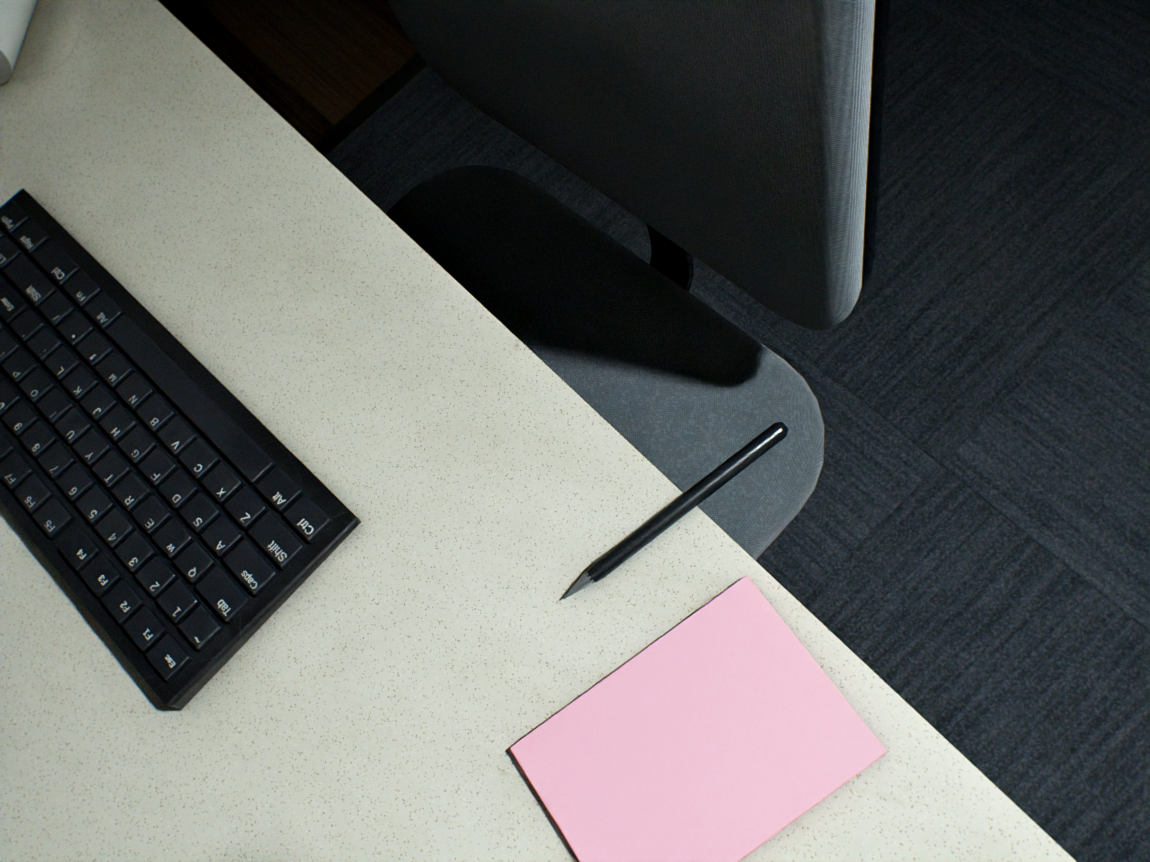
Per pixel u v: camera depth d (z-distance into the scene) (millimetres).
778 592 510
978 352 1297
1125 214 1317
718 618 506
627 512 541
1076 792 1106
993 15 1461
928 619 1200
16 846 553
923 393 1294
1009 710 1148
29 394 633
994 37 1448
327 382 611
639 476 547
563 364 890
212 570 563
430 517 566
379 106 1654
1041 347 1281
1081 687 1140
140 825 541
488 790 508
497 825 501
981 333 1305
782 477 825
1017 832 451
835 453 1293
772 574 1258
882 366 1318
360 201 652
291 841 521
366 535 570
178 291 659
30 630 597
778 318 1373
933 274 1346
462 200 982
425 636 543
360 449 590
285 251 651
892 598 1217
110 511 594
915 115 1433
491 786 508
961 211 1368
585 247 936
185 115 711
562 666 521
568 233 945
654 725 495
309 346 622
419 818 511
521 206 966
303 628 560
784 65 484
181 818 538
